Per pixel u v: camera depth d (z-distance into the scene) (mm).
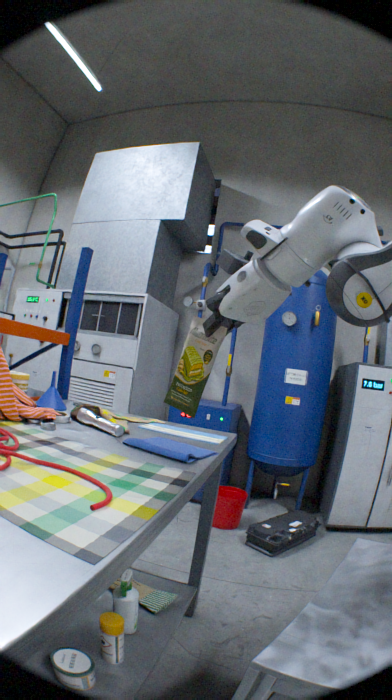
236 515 2064
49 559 242
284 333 2411
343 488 2042
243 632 967
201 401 2804
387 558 485
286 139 3170
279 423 2342
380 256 356
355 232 427
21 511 317
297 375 2336
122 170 2722
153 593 949
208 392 3129
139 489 491
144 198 2631
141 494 471
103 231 2689
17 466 455
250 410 3028
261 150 3224
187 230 2749
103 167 2780
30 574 207
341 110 3044
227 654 816
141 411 2619
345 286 382
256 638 924
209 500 1087
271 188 3161
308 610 347
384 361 2573
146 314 2487
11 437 591
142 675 522
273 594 1276
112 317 2545
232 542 1861
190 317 3230
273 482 2791
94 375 2480
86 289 2669
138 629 743
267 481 2931
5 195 3301
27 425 736
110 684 454
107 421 859
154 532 389
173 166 2603
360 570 454
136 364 2432
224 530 2034
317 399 2353
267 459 2350
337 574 449
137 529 354
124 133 3676
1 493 343
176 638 897
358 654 225
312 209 432
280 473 2386
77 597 203
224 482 2657
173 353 3236
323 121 3087
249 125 3287
